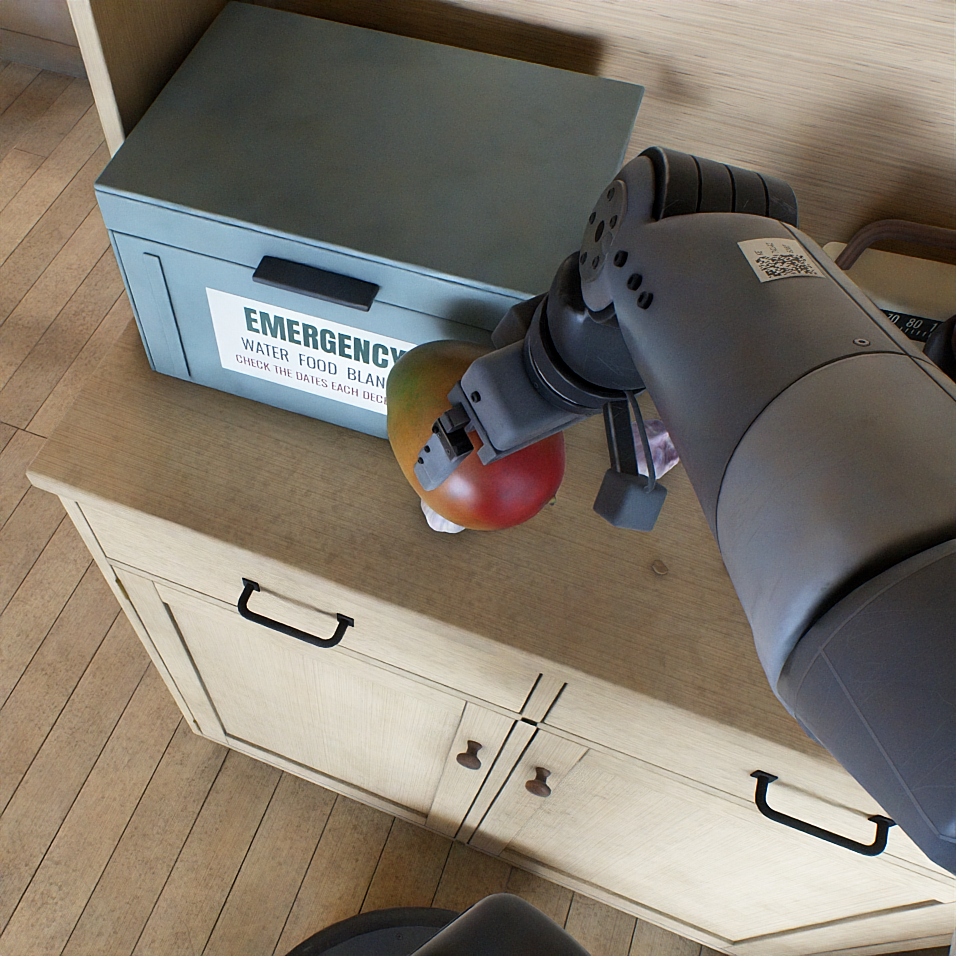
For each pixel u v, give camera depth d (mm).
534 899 1474
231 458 799
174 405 829
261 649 1028
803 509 199
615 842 1123
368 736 1160
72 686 1664
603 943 1441
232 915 1468
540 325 426
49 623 1727
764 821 842
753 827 867
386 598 730
